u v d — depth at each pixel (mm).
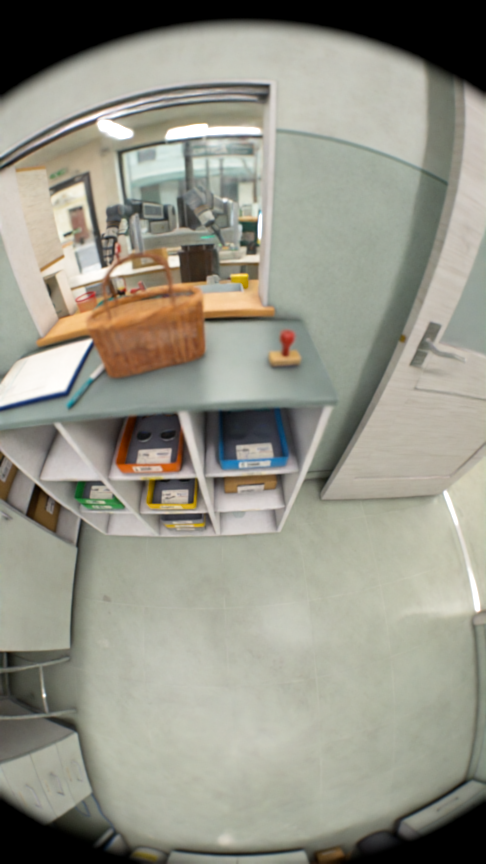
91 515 1021
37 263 517
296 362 506
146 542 1227
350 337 710
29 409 452
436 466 1099
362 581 1107
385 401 743
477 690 579
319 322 669
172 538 1247
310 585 1112
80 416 446
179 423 811
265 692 807
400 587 1068
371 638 930
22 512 775
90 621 954
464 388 655
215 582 1124
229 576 1143
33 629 616
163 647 923
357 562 1167
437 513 1298
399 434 900
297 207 404
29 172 266
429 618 942
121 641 917
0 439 515
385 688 756
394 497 1376
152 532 1165
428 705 630
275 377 492
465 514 1276
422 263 482
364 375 839
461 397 706
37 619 661
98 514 1087
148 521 1028
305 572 1151
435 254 364
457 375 617
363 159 278
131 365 516
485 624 774
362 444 938
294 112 196
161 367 504
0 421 434
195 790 416
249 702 776
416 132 164
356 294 589
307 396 462
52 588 821
